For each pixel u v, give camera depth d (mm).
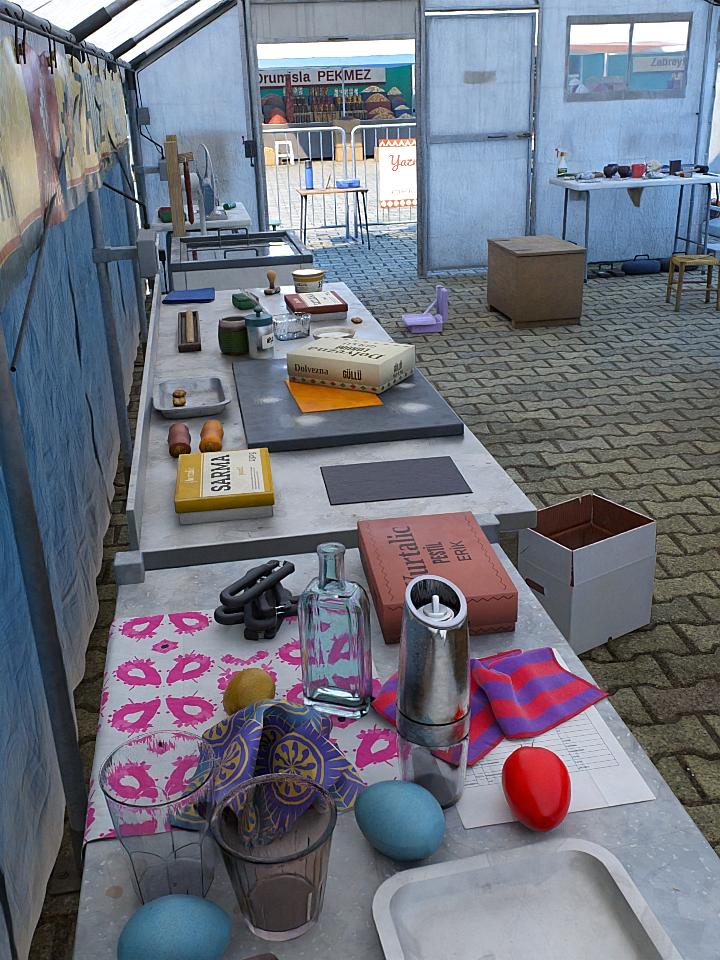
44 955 1778
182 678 993
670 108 7634
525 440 4204
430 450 1774
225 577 1196
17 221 1654
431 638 734
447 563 1100
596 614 2618
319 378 2082
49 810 1915
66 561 2466
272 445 1786
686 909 698
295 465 1729
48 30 2370
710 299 6637
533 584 2824
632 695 2453
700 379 4939
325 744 780
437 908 703
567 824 781
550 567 2587
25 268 1683
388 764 856
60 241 2995
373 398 1995
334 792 820
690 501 3544
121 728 916
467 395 4831
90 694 2544
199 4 5300
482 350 5618
